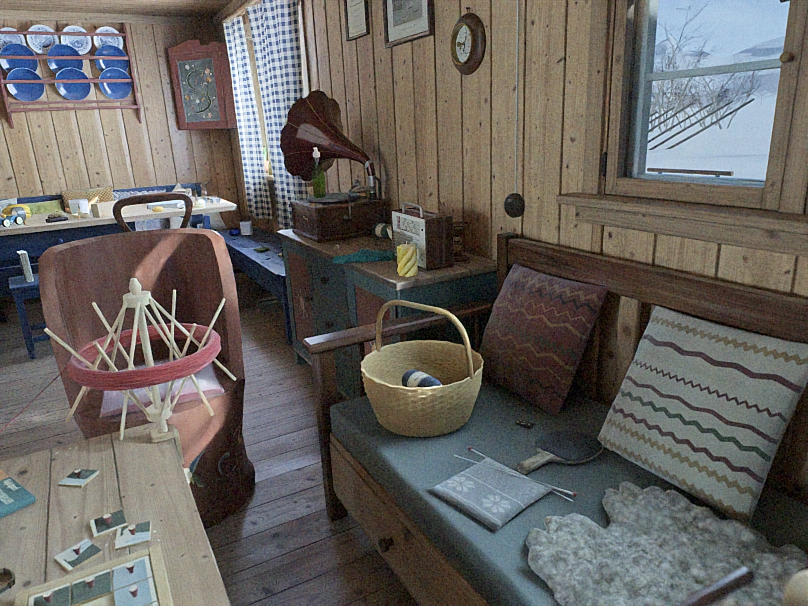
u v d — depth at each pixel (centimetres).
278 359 329.5
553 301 168.8
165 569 103.7
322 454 186.0
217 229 555.3
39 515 120.5
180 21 496.8
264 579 168.2
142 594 96.9
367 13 268.0
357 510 170.3
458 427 158.8
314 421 257.6
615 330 173.3
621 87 156.0
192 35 505.6
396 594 160.5
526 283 180.5
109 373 126.7
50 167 478.9
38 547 111.0
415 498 134.3
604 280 162.6
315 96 277.8
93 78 475.1
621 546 108.3
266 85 374.9
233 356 196.3
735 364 123.3
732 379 122.5
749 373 120.7
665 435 128.8
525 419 163.3
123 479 131.7
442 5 218.4
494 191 211.9
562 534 111.1
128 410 174.6
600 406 168.4
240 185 540.5
